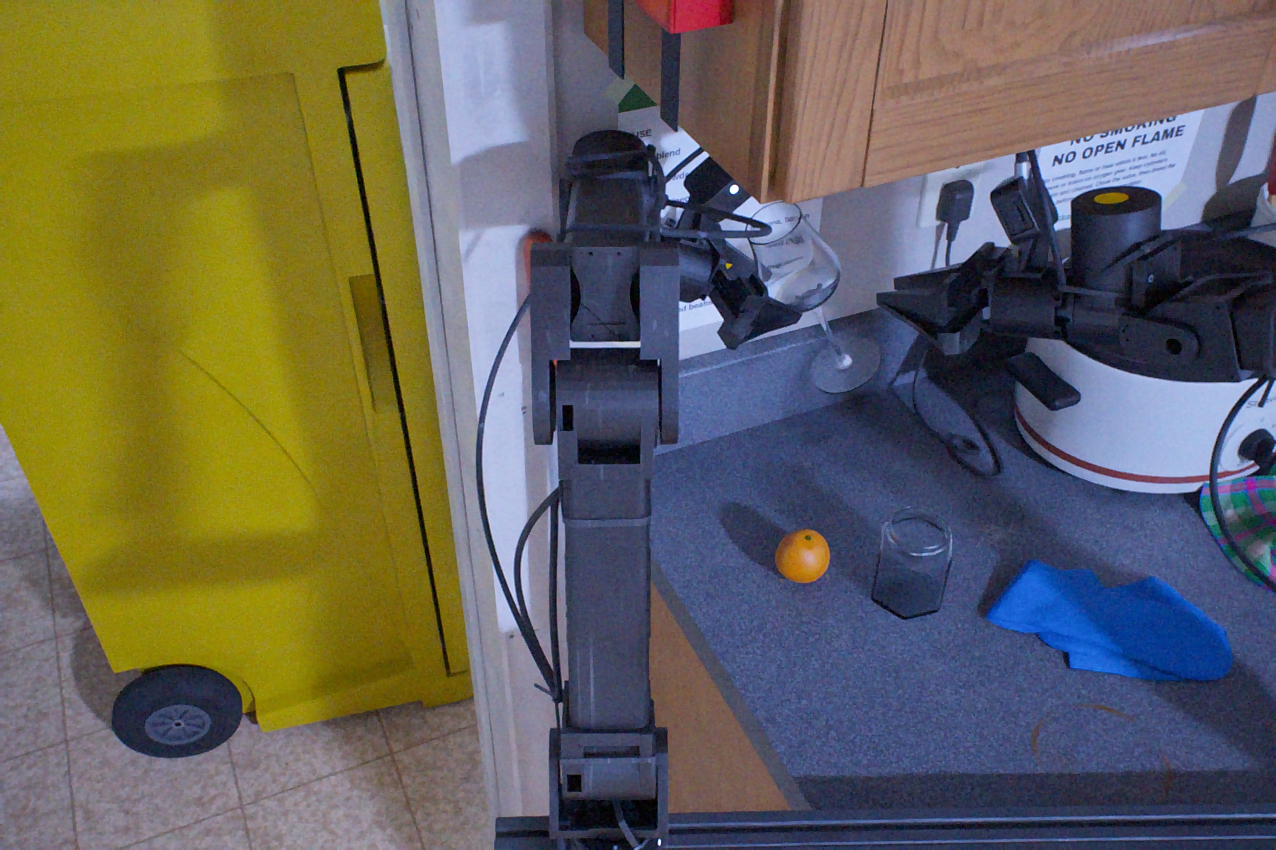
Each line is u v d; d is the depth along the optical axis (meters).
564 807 0.845
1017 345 1.427
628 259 0.708
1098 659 1.079
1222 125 1.374
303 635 2.012
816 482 1.259
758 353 1.265
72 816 2.002
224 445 1.737
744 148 0.782
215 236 1.515
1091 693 1.055
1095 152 1.317
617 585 0.757
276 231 1.531
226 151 1.451
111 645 1.923
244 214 1.506
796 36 0.702
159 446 1.712
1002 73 0.776
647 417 0.704
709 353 1.261
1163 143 1.351
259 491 1.803
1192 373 0.878
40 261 1.482
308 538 1.883
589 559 0.749
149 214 1.477
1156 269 0.893
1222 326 0.845
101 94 1.377
